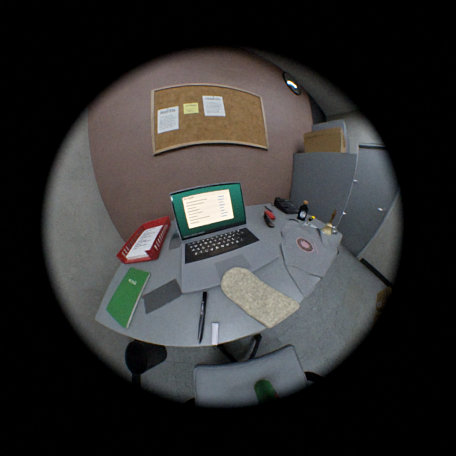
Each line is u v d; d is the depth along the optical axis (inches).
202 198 13.33
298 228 14.67
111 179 10.52
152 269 9.48
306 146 15.15
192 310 5.57
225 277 7.98
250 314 4.86
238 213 15.62
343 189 8.38
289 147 19.54
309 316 10.94
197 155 17.34
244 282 7.64
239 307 5.75
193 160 17.80
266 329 13.52
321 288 16.97
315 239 10.84
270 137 17.11
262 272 8.71
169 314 4.80
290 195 31.36
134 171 13.34
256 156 20.57
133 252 11.21
